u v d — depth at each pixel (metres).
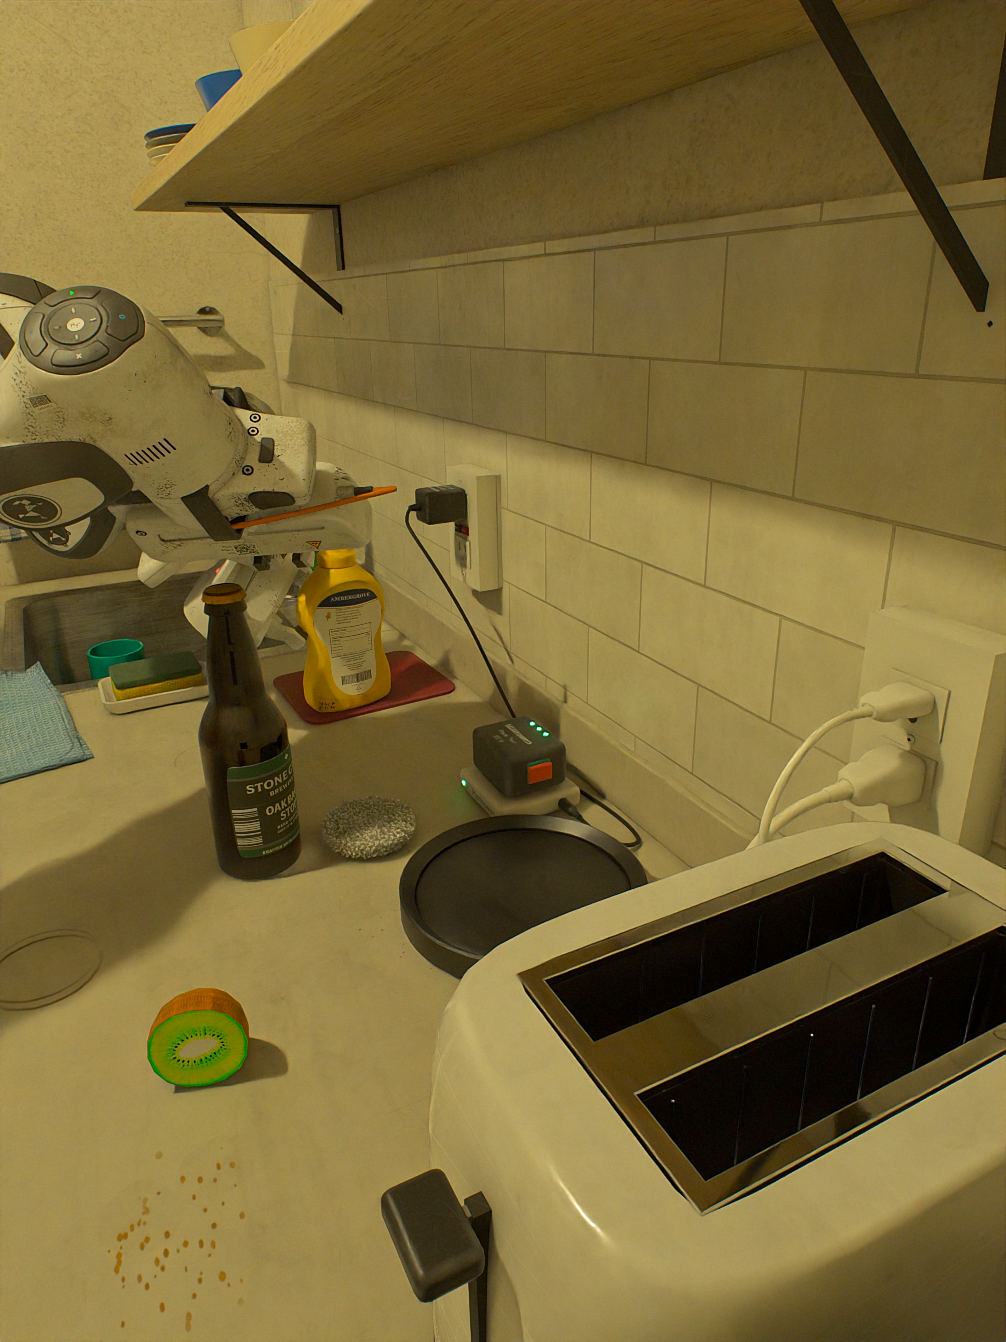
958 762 0.439
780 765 0.595
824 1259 0.225
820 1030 0.305
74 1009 0.574
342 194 1.054
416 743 0.912
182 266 1.465
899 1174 0.245
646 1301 0.222
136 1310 0.400
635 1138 0.257
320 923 0.648
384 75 0.517
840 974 0.316
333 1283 0.409
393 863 0.716
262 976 0.598
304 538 0.746
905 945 0.329
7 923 0.657
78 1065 0.531
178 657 1.054
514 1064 0.283
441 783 0.834
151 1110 0.500
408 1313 0.396
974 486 0.433
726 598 0.612
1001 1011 0.347
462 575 0.946
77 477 0.569
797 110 0.492
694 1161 0.296
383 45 0.458
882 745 0.478
